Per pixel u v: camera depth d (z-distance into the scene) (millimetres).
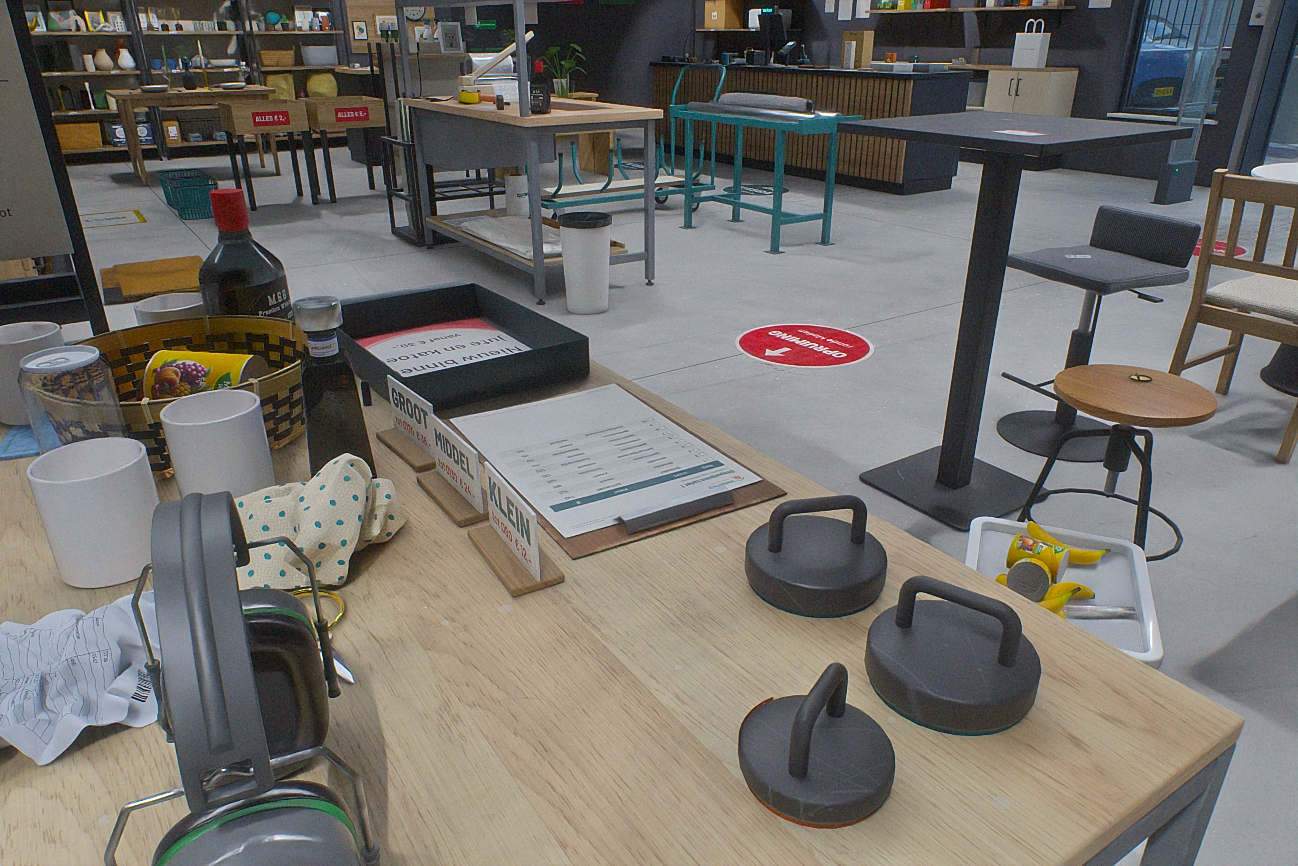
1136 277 2561
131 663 594
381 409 1033
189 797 330
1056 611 1656
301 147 10423
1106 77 8082
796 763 487
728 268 5076
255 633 478
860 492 2619
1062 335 3948
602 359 3684
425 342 1240
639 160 9276
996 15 8827
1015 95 8378
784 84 8012
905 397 3292
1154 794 514
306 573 674
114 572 700
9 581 712
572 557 737
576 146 10410
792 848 477
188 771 329
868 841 481
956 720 545
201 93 7776
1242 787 1598
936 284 4742
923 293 4582
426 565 731
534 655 625
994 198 2266
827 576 658
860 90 7310
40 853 476
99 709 571
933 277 4876
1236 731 563
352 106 6876
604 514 799
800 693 589
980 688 546
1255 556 2295
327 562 682
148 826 492
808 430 3025
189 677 337
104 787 518
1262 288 2942
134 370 1022
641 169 8677
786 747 512
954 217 6419
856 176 7625
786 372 3536
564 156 9592
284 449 935
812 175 8055
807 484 859
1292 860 1457
